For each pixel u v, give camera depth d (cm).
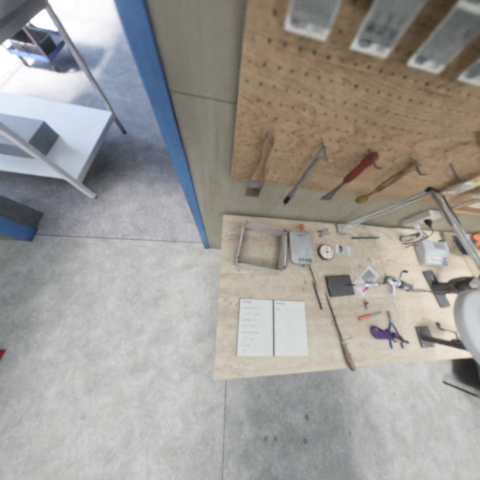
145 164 163.4
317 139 36.9
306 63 24.5
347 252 81.7
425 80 26.5
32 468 85.6
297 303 67.7
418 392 133.0
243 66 24.9
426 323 75.9
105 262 126.0
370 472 109.6
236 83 28.7
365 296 75.2
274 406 113.0
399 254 87.6
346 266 79.1
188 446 98.7
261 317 63.3
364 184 52.6
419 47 22.9
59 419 93.3
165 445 97.1
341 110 30.9
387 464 112.8
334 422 115.9
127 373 105.5
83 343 106.9
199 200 66.4
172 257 136.2
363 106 30.2
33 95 168.8
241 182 55.2
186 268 135.1
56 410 94.4
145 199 150.2
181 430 100.6
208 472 96.4
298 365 60.4
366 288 76.4
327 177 49.4
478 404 138.2
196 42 24.0
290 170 46.5
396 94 28.4
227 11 21.3
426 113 31.4
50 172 120.3
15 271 114.0
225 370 55.9
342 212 76.5
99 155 157.8
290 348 61.3
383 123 33.3
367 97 28.8
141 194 151.2
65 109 142.5
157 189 156.0
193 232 147.2
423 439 121.9
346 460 109.6
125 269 126.7
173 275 131.4
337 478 105.6
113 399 100.1
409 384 134.0
